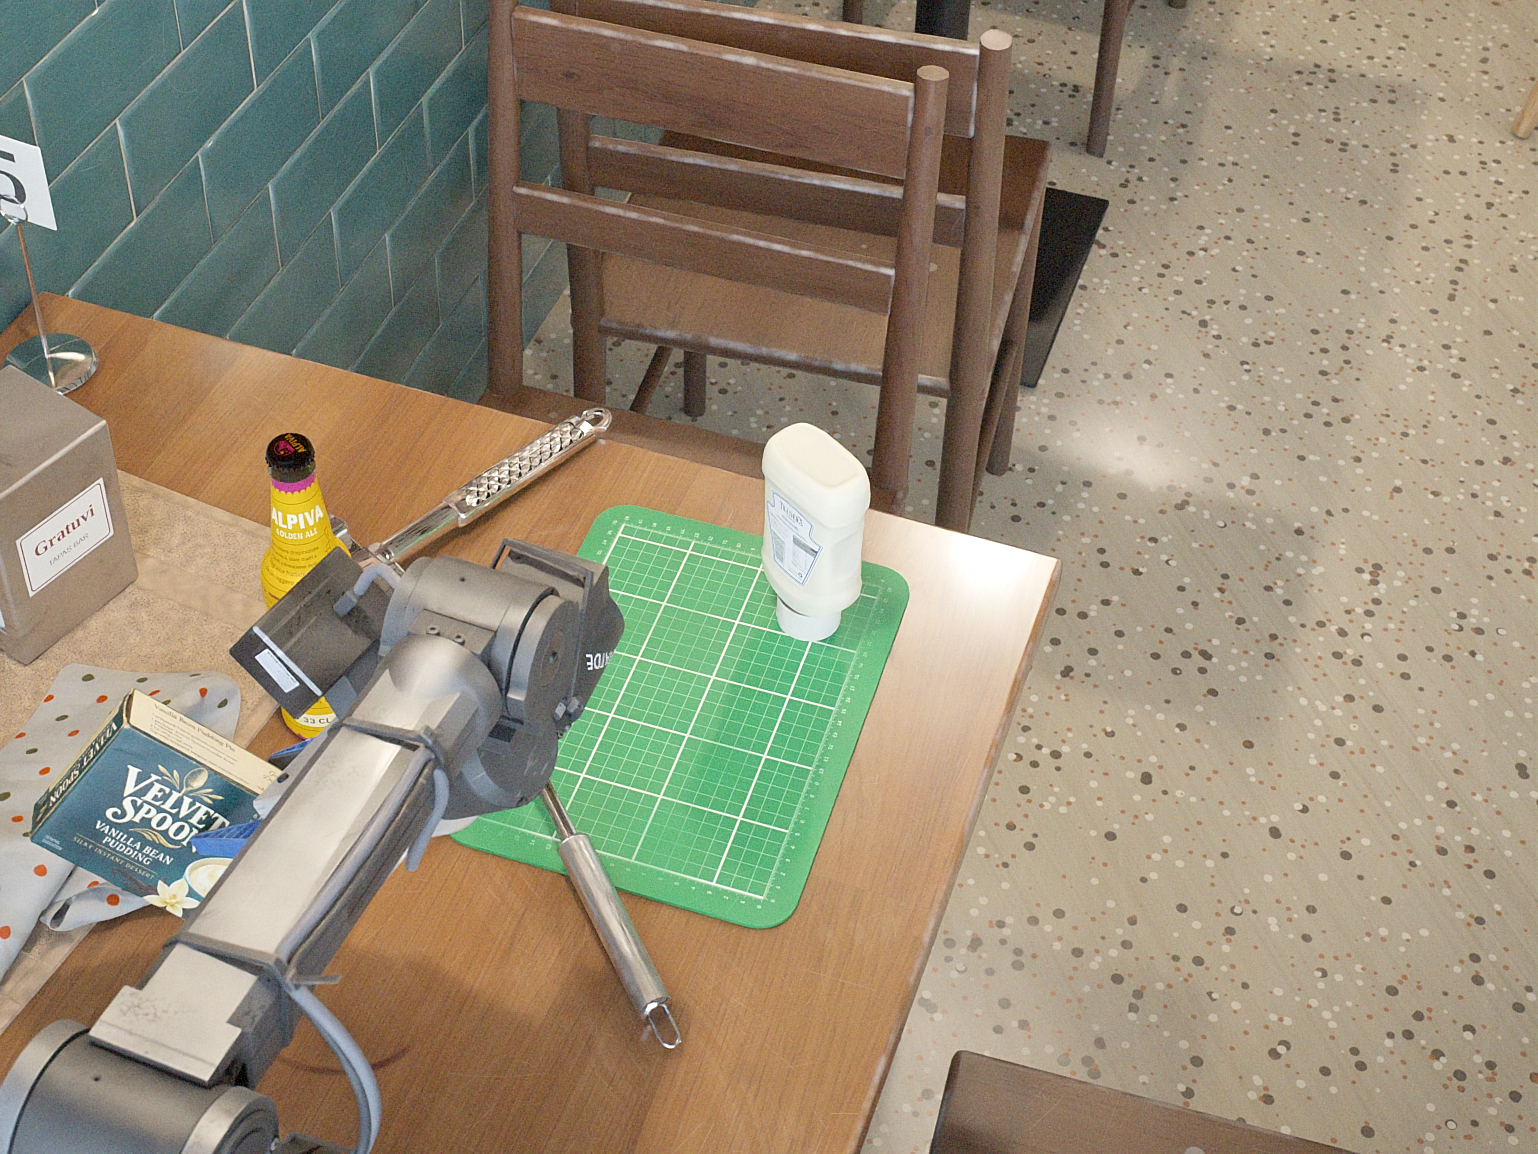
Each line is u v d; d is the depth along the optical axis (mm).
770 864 1370
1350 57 3396
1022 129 3254
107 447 1468
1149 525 2648
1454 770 2374
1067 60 3389
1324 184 3154
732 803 1405
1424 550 2617
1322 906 2245
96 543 1494
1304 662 2487
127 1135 789
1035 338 2884
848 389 2828
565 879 1365
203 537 1577
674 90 1907
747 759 1431
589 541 1576
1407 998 2166
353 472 1633
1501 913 2239
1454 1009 2157
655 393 2822
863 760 1434
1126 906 2245
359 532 1587
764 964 1320
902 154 1866
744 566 1558
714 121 1912
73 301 1780
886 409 1990
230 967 844
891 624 1518
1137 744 2400
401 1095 1256
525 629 995
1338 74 3361
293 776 1108
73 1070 806
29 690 1472
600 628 1104
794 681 1480
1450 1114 2073
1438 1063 2113
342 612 1091
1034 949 2207
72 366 1708
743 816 1397
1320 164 3190
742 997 1303
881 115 1851
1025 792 2352
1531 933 2221
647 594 1538
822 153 1894
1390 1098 2085
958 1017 2150
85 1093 799
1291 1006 2159
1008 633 1516
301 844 895
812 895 1357
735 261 1973
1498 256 3032
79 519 1471
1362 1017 2150
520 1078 1264
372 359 2440
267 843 895
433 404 1688
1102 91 3136
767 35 1920
